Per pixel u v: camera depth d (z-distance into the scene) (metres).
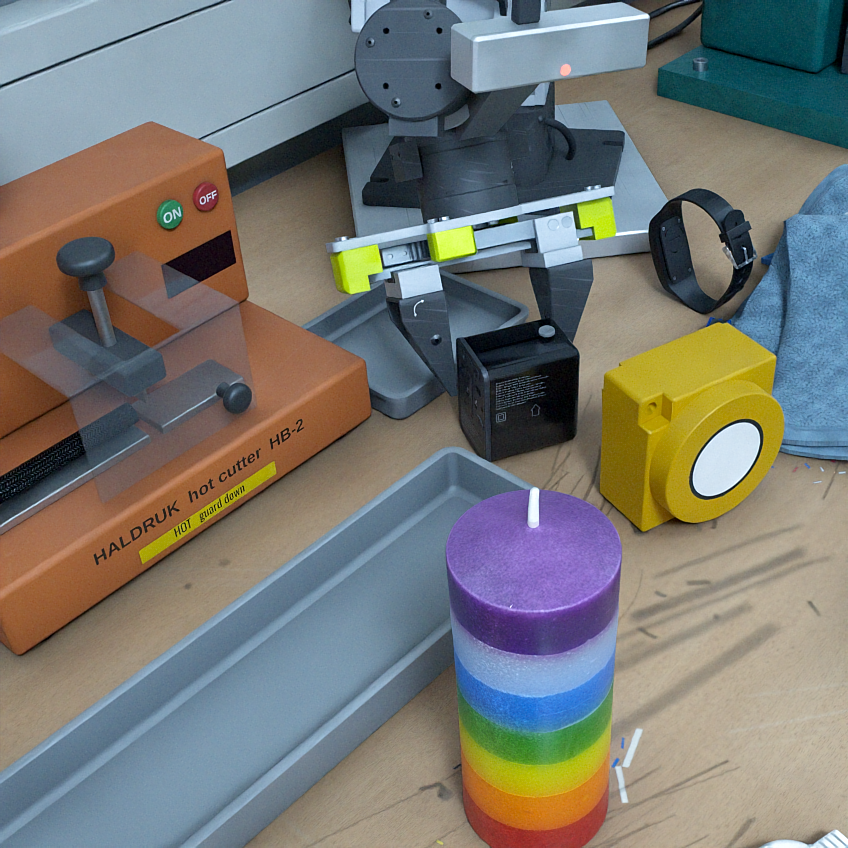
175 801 0.499
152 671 0.523
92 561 0.570
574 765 0.436
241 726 0.528
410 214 0.860
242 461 0.622
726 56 1.041
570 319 0.667
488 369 0.625
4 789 0.483
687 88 1.018
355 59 0.566
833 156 0.932
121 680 0.557
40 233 0.596
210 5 0.813
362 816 0.491
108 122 0.786
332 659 0.556
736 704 0.524
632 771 0.500
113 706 0.513
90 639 0.579
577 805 0.453
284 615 0.577
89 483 0.594
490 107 0.595
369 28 0.562
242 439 0.617
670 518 0.616
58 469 0.593
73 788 0.507
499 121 0.619
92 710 0.506
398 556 0.607
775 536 0.605
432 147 0.635
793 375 0.675
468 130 0.618
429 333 0.646
